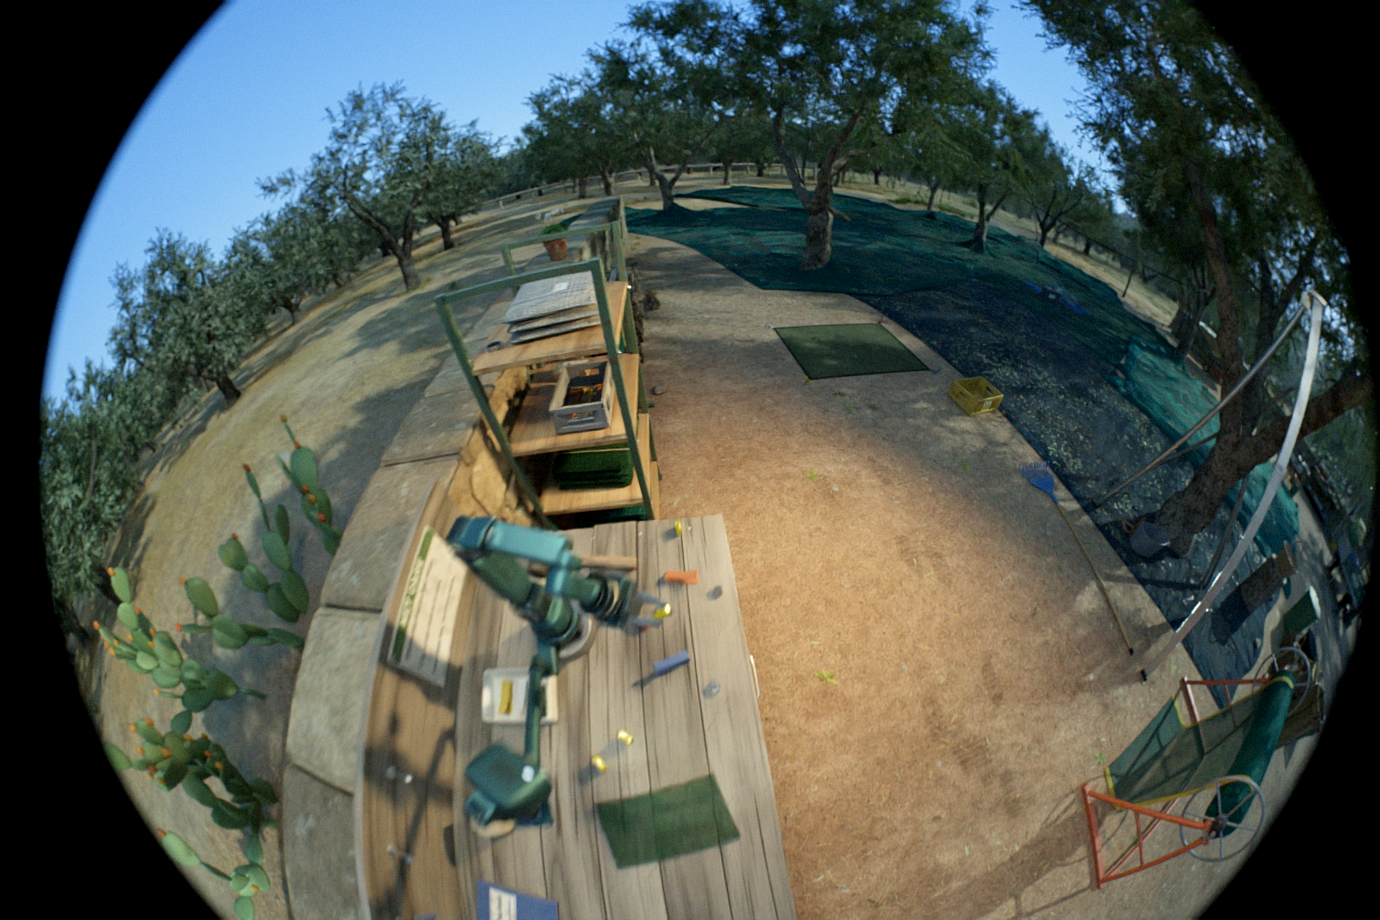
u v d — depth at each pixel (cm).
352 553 75.9
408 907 19.0
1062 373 327.8
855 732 128.0
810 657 154.7
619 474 154.7
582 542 102.5
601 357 170.1
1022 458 234.1
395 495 91.3
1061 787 81.7
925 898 65.2
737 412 277.0
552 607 71.6
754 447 250.8
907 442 249.7
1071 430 255.3
